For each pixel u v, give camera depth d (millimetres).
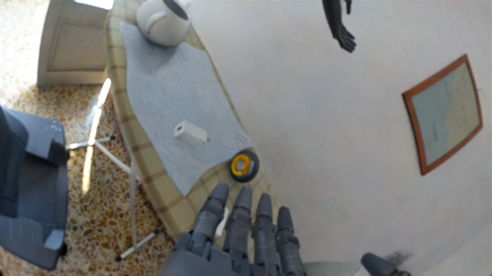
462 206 242
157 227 855
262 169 493
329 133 473
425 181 346
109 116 886
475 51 171
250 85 546
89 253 419
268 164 560
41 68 386
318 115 479
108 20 205
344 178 468
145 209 852
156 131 233
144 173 190
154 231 805
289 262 76
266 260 69
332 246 503
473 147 229
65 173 358
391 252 400
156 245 777
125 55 224
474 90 204
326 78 455
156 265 692
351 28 399
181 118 293
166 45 298
